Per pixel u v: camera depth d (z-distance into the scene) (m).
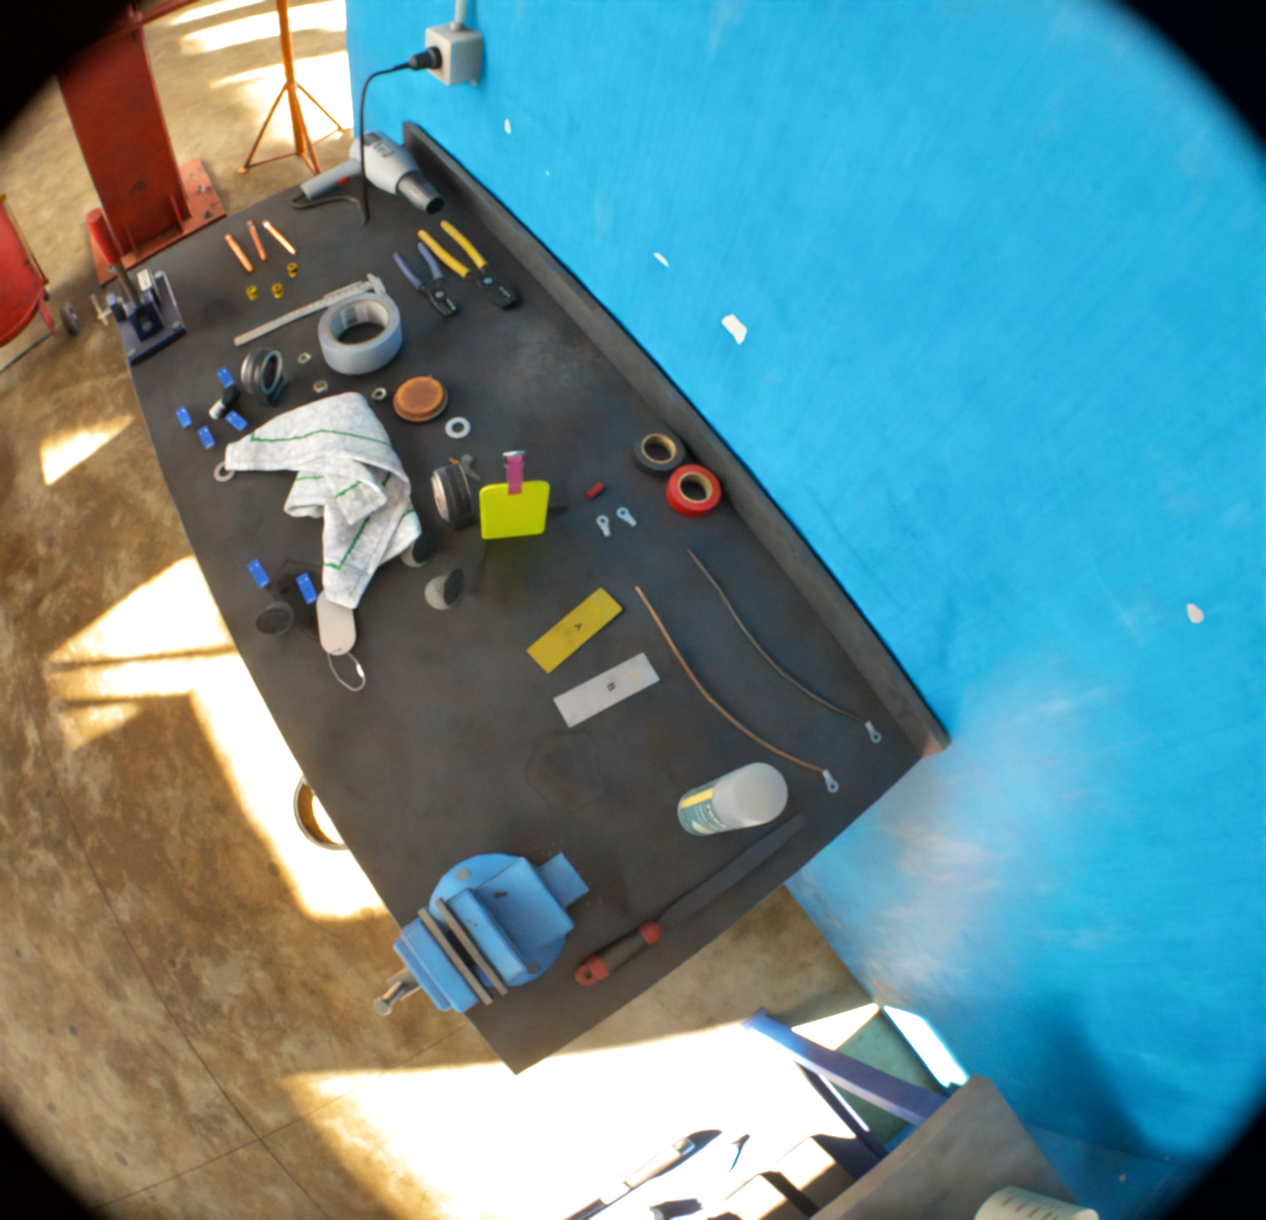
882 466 0.655
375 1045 1.315
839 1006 1.503
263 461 0.787
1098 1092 0.807
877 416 0.623
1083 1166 0.843
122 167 1.533
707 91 0.524
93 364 1.719
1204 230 0.264
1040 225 0.369
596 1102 1.351
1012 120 0.330
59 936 1.216
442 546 0.800
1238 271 0.259
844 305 0.574
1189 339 0.320
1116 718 0.540
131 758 1.410
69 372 1.696
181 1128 1.125
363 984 1.359
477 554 0.804
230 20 2.596
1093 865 0.647
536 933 0.606
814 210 0.530
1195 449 0.358
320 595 0.756
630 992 0.677
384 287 0.912
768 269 0.623
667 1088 1.385
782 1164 1.175
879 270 0.517
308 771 0.696
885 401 0.603
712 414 0.847
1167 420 0.368
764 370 0.720
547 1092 1.343
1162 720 0.489
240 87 2.301
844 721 0.811
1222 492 0.353
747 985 1.493
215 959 1.305
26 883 1.234
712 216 0.636
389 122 1.083
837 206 0.508
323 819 1.464
